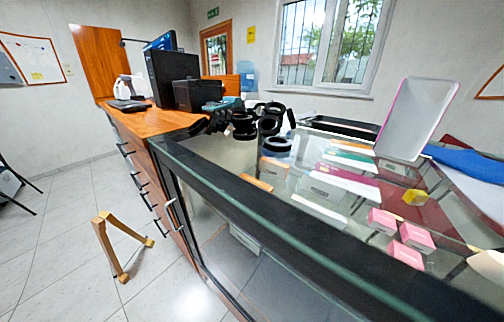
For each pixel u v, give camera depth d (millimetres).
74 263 753
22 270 673
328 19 1262
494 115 614
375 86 1202
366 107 1310
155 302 644
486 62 721
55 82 1380
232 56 2123
